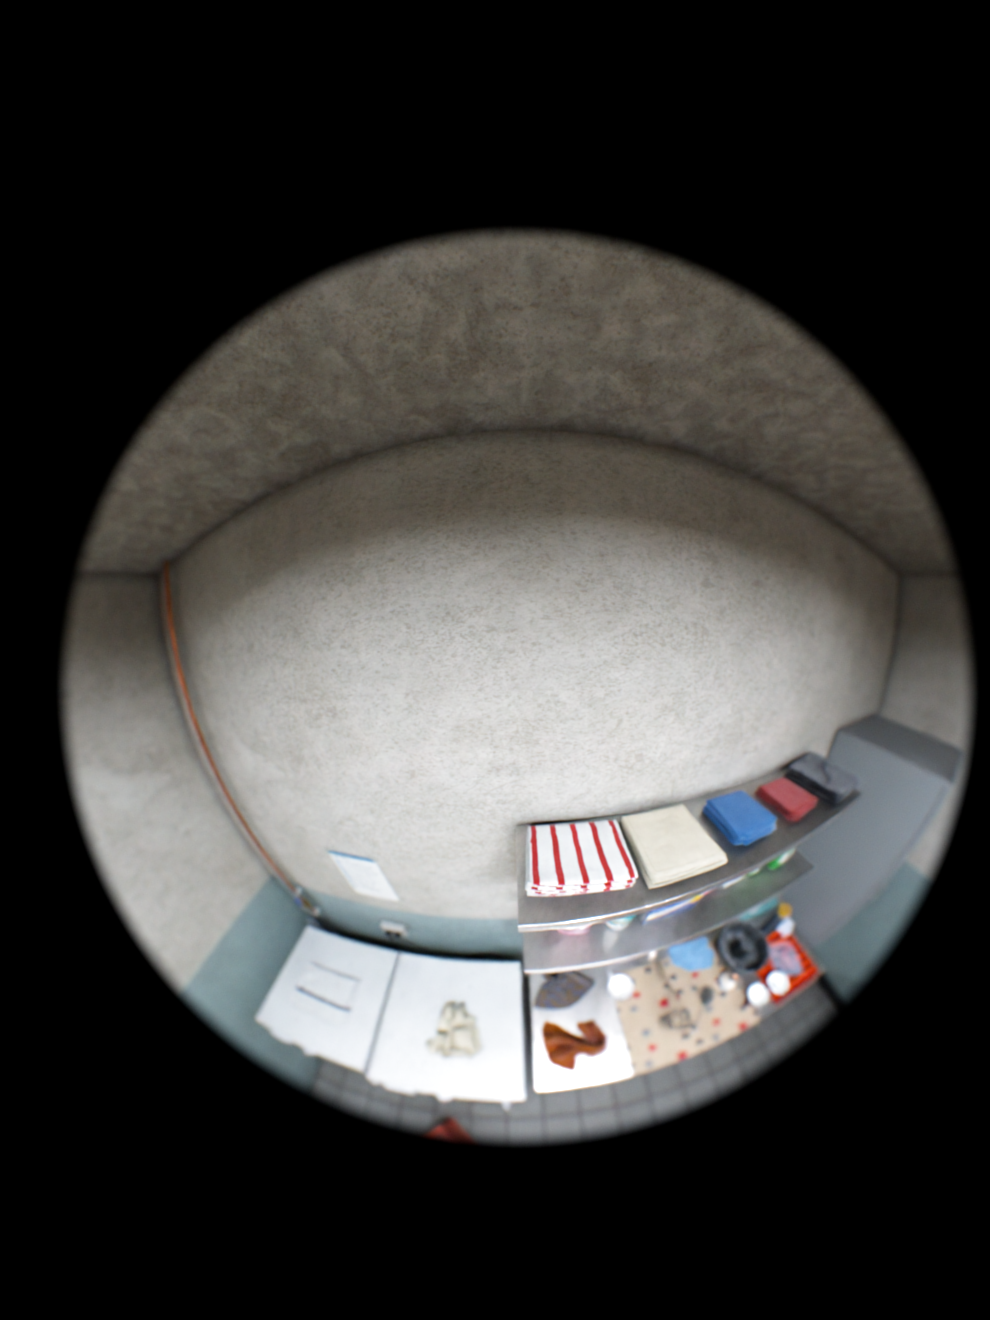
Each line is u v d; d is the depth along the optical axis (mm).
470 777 515
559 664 450
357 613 412
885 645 444
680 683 466
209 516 263
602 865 380
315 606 403
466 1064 288
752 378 108
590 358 159
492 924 732
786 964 336
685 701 478
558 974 613
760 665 459
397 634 427
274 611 398
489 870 614
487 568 400
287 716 468
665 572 403
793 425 144
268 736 484
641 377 175
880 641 439
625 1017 413
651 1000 451
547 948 470
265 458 216
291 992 365
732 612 424
